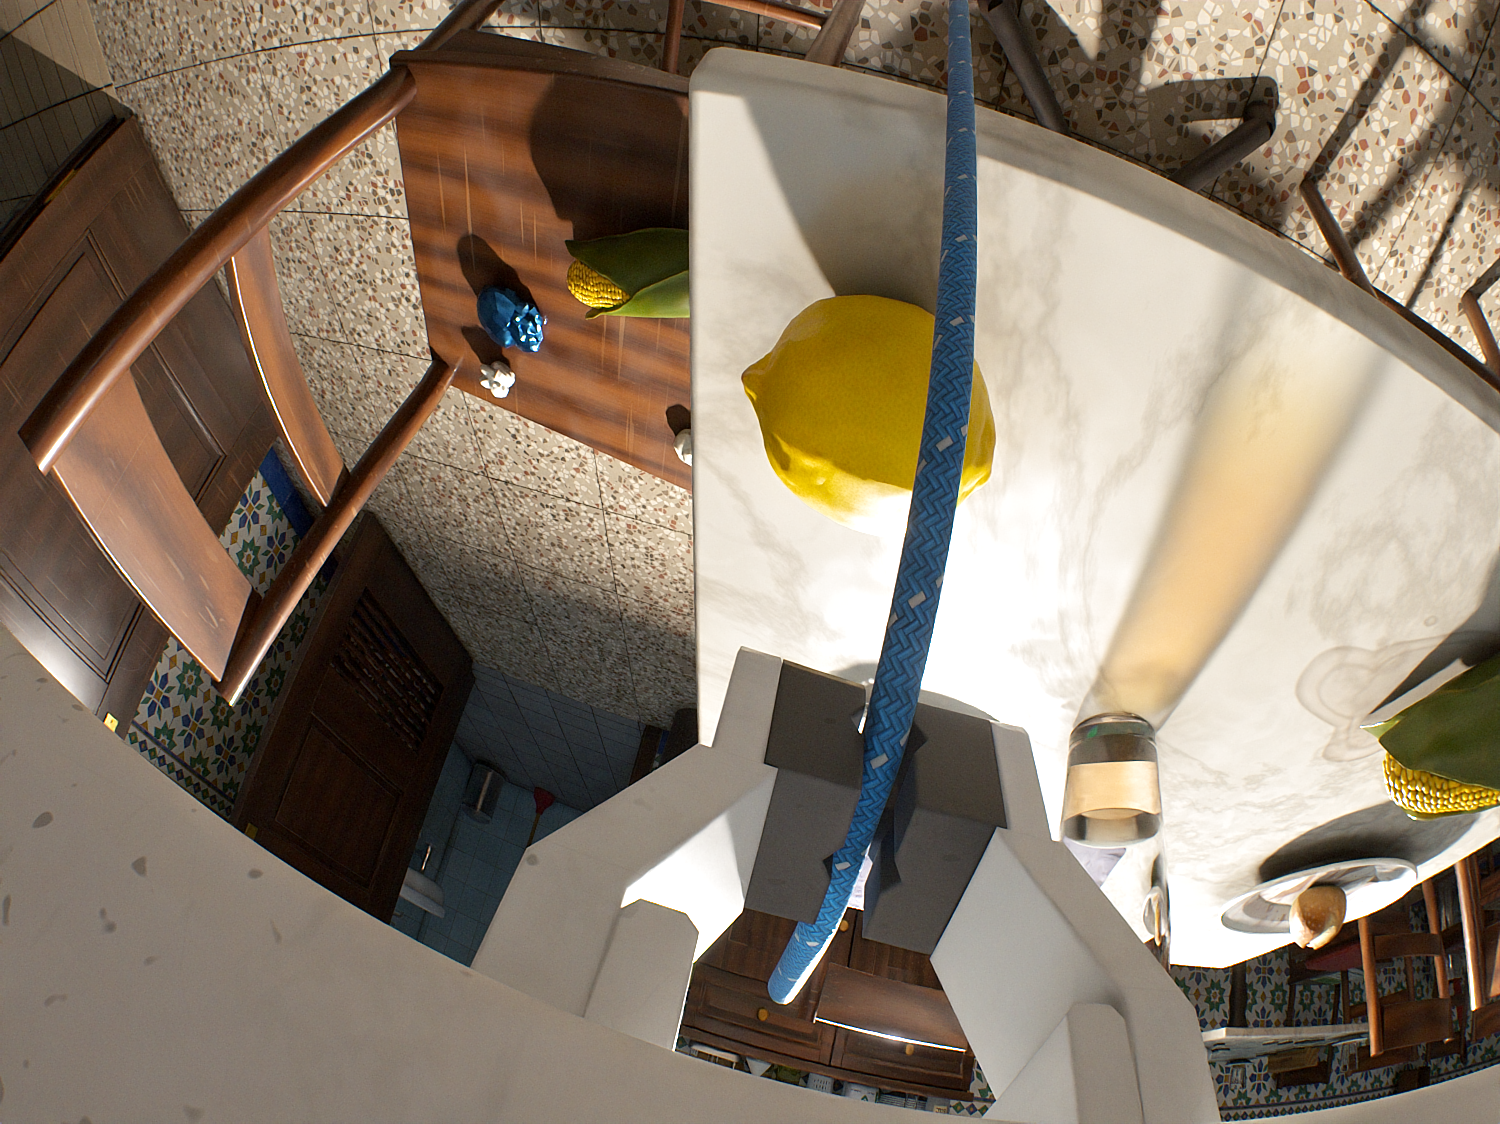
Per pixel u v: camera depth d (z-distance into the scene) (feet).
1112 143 2.482
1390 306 1.823
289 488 6.667
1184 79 2.154
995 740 0.229
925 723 0.230
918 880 0.210
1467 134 1.572
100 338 0.936
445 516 6.216
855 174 0.539
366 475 2.077
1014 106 2.529
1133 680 0.935
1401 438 0.500
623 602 6.423
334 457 1.969
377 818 6.897
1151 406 0.606
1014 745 0.228
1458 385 0.433
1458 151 1.651
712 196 0.589
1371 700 0.797
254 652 1.750
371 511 6.592
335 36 2.883
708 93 0.518
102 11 2.653
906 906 0.215
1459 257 1.953
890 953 6.114
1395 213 2.034
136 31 2.811
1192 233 0.473
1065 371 0.614
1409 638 0.680
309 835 5.832
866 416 0.526
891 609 0.227
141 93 3.201
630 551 5.768
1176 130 2.321
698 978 5.933
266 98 3.214
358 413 5.394
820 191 0.559
